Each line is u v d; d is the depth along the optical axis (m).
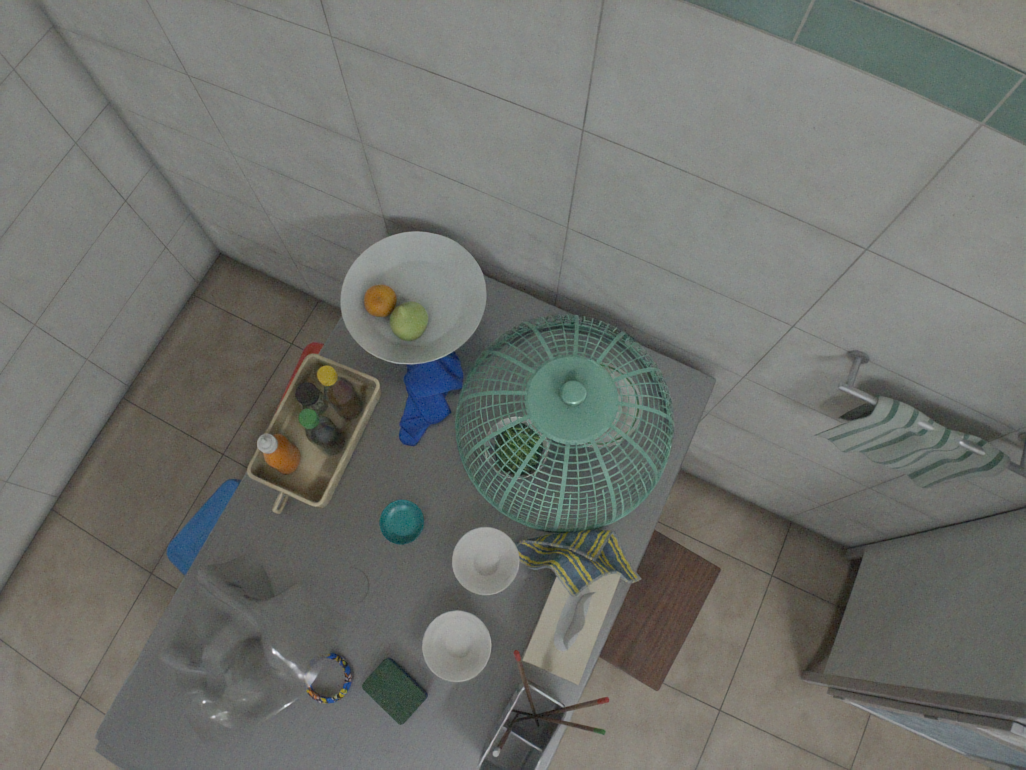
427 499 1.251
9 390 1.659
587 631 1.111
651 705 1.803
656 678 1.417
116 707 1.131
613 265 1.187
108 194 1.703
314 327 2.184
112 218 1.753
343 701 1.136
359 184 1.362
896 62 0.607
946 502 1.368
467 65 0.904
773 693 1.806
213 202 1.862
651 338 1.363
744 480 1.840
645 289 1.207
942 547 1.440
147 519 1.985
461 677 1.104
